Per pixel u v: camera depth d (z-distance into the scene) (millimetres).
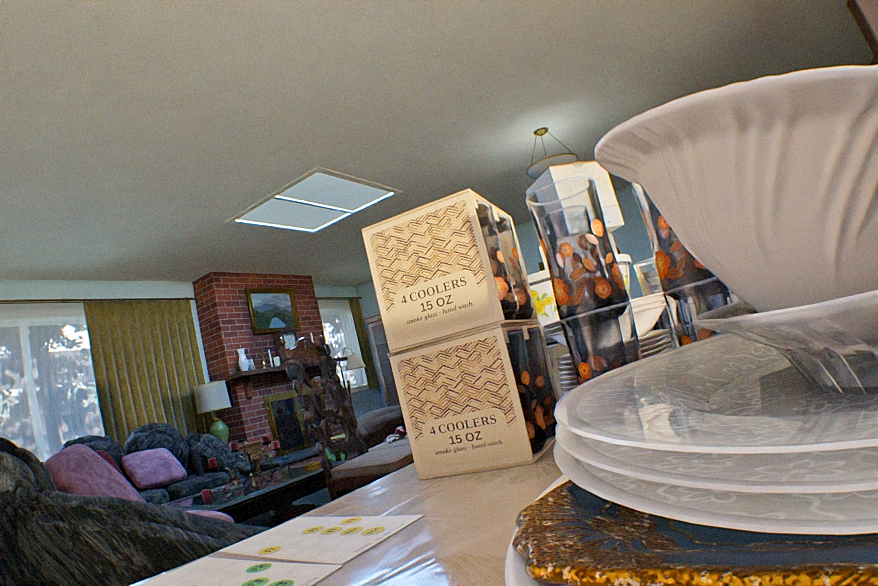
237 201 3784
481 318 522
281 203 4102
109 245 3856
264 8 1881
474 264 525
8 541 787
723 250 175
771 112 119
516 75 2913
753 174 139
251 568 339
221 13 1832
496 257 683
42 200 2785
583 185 1226
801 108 112
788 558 90
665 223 7749
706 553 108
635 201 5910
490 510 375
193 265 5018
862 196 115
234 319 5504
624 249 6003
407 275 557
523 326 585
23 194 2626
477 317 523
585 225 1208
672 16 2477
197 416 5114
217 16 1842
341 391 3072
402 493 506
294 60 2297
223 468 4166
